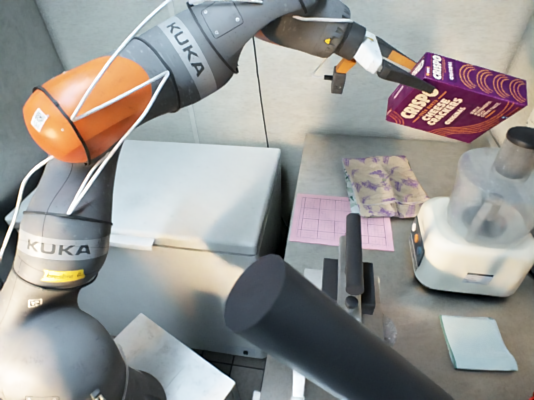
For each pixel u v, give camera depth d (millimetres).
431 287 856
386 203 1087
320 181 1227
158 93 506
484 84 635
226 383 905
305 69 1314
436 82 625
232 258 1132
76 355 549
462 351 742
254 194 1246
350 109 1392
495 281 803
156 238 1121
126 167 1401
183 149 1489
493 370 723
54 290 537
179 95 539
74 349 551
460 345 756
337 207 1117
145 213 1188
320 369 111
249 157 1426
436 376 718
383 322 760
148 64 499
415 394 130
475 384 704
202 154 1454
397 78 603
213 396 881
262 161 1401
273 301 99
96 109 456
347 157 1335
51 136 458
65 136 459
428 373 723
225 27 521
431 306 842
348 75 1303
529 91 1057
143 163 1418
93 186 571
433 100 672
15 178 1282
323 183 1218
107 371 586
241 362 1645
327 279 598
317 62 1289
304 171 1275
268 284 106
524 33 1111
